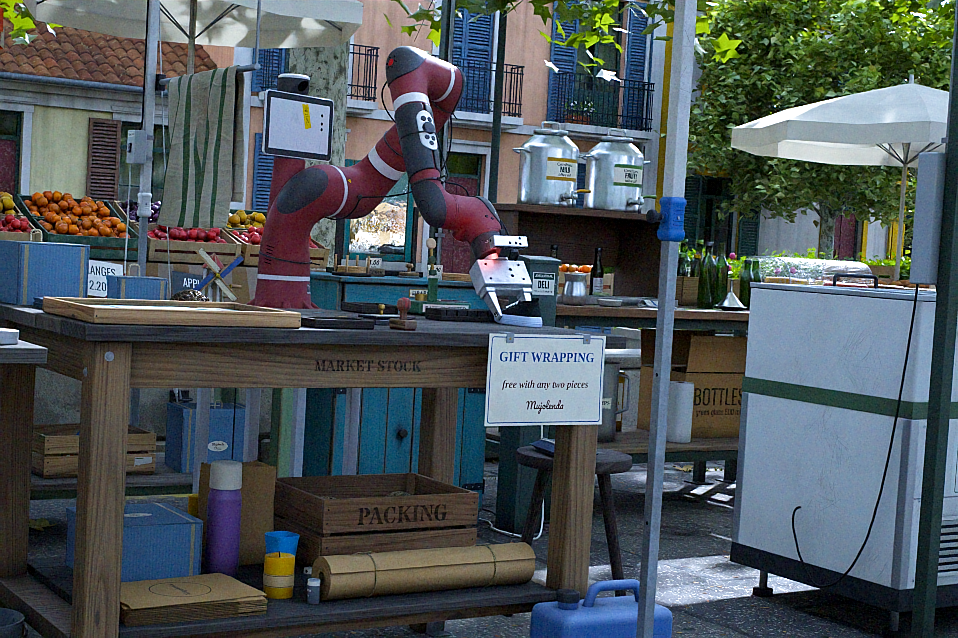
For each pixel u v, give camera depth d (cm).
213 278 506.3
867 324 402.1
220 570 318.9
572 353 318.3
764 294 435.4
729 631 397.7
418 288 503.2
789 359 426.4
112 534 270.8
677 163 298.3
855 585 403.6
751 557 437.5
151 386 275.1
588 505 328.5
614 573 393.4
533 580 344.9
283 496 342.5
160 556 312.7
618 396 606.8
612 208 588.1
